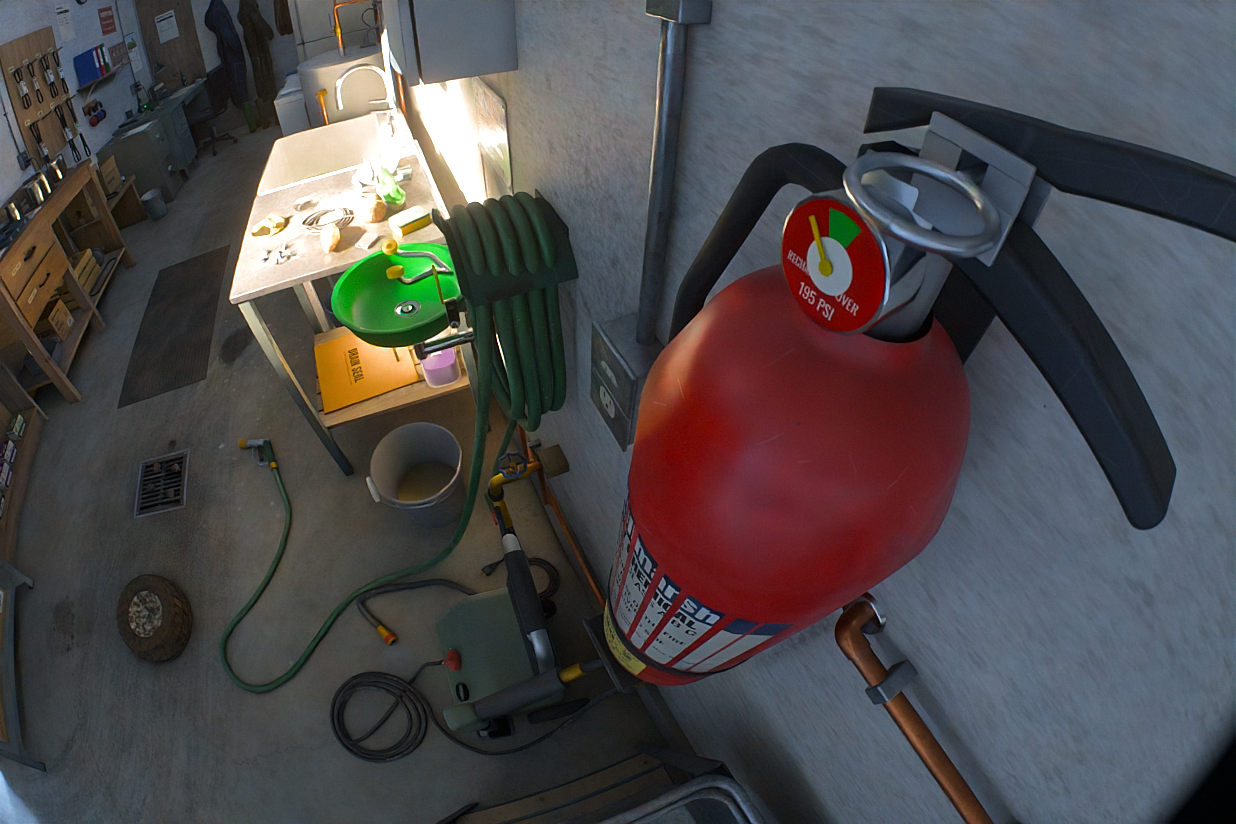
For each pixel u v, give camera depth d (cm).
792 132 23.6
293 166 194.3
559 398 75.0
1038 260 7.5
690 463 14.0
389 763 84.8
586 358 69.4
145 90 376.4
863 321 9.9
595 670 111.1
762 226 28.3
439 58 56.6
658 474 15.2
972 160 9.6
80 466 140.8
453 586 128.3
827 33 19.2
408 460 152.2
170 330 213.1
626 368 42.5
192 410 174.6
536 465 103.4
